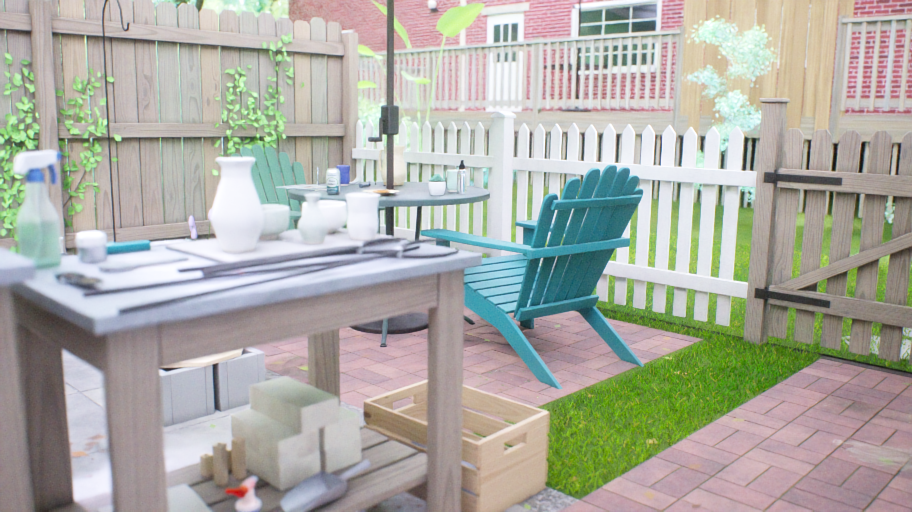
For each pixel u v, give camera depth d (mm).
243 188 1743
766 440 2654
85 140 4585
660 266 4227
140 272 1581
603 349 3713
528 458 2210
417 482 1915
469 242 3386
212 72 5113
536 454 2238
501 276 3725
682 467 2441
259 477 1903
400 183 4256
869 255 3412
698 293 4086
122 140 4743
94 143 4613
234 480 1884
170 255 1781
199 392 2772
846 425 2793
